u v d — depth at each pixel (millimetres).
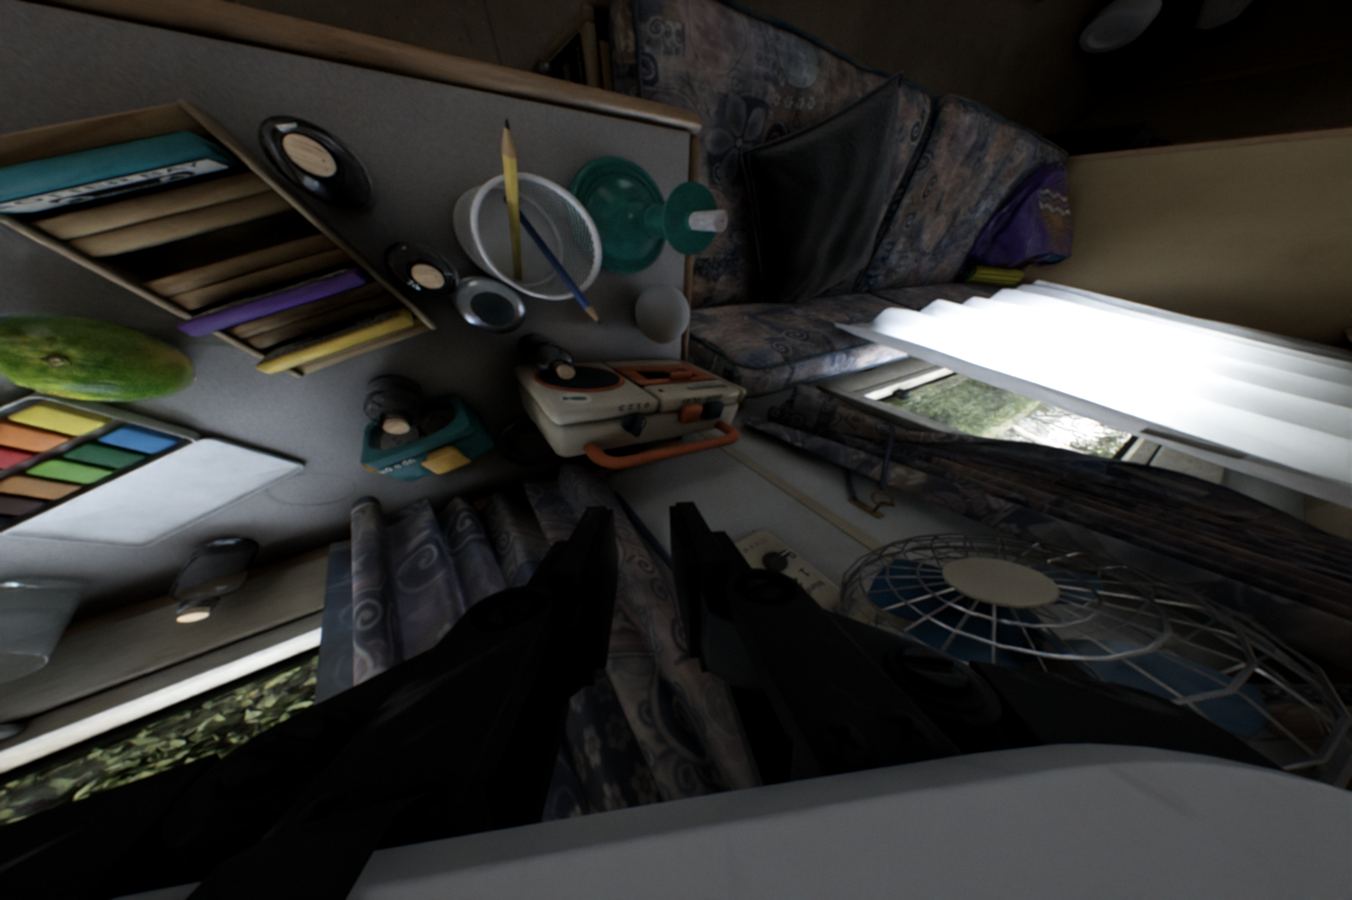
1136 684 126
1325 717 101
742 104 514
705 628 52
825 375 695
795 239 637
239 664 281
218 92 160
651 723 198
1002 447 490
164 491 265
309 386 264
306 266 199
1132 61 1309
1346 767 94
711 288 733
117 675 258
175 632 286
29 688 250
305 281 194
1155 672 132
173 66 151
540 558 333
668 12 410
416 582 280
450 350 298
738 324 661
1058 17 1134
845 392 767
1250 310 1013
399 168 206
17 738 231
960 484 435
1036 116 1435
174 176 150
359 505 310
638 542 338
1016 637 161
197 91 158
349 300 220
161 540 291
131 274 175
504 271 272
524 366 329
